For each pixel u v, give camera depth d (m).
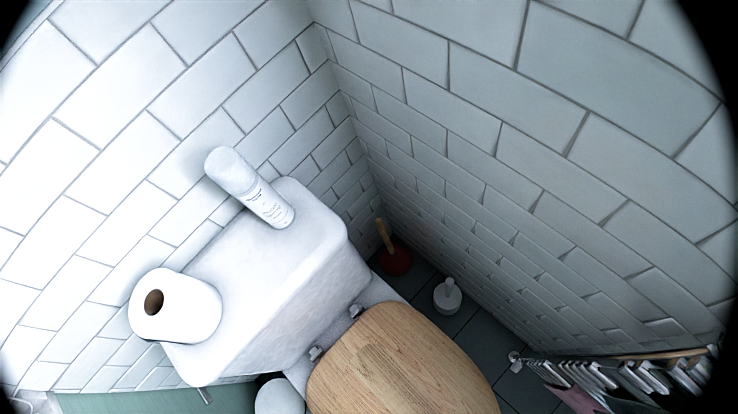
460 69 0.353
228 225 0.637
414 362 0.786
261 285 0.573
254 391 1.230
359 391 0.788
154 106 0.413
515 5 0.246
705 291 0.298
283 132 0.608
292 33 0.492
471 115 0.402
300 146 0.662
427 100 0.448
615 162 0.286
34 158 0.339
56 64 0.303
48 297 0.451
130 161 0.433
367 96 0.575
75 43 0.307
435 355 0.782
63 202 0.395
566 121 0.298
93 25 0.308
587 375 0.541
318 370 0.831
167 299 0.490
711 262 0.268
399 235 1.326
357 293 0.893
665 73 0.193
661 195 0.269
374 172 0.901
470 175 0.522
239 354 0.564
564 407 1.032
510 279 0.752
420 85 0.433
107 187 0.430
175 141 0.466
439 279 1.288
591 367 0.509
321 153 0.724
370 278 0.905
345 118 0.713
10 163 0.322
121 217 0.473
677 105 0.202
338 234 0.578
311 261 0.570
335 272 0.677
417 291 1.290
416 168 0.663
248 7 0.419
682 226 0.272
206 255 0.621
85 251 0.459
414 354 0.793
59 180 0.376
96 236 0.459
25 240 0.381
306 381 0.872
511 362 1.125
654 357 0.331
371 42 0.437
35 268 0.411
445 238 0.887
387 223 1.279
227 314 0.567
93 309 0.529
